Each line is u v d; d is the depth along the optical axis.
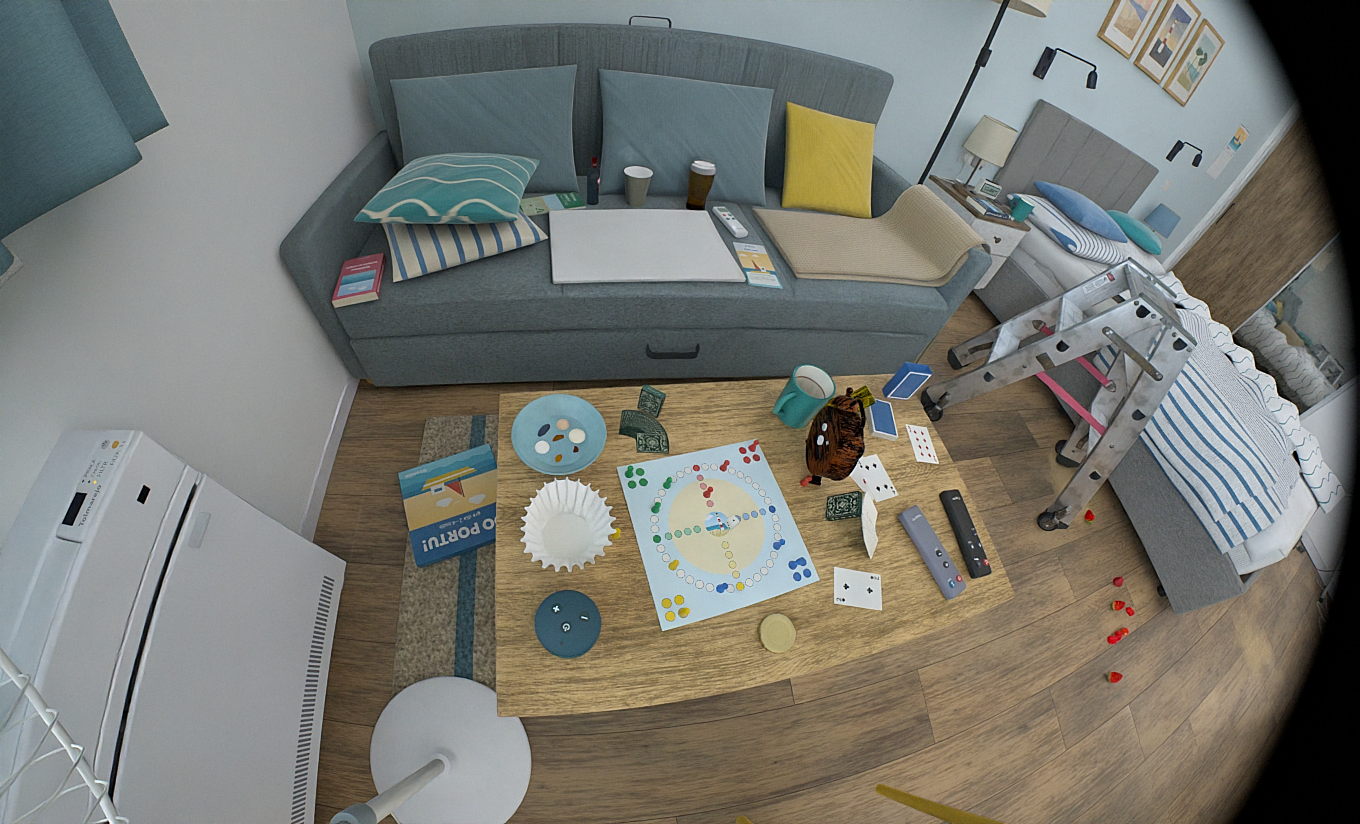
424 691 0.761
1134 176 1.182
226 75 0.587
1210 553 0.563
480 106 1.074
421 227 0.956
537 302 0.993
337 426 1.160
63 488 0.304
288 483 0.913
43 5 0.126
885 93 1.091
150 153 0.460
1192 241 1.381
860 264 1.065
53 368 0.341
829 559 0.552
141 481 0.354
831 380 0.643
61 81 0.172
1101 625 0.735
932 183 1.487
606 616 0.513
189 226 0.579
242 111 0.661
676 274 0.988
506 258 1.040
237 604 0.478
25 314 0.296
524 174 0.986
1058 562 0.886
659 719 0.758
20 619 0.212
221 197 0.651
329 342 1.138
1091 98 0.993
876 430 0.677
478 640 0.856
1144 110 0.926
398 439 1.183
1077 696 0.633
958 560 0.532
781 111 1.193
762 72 1.091
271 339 0.861
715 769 0.687
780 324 1.079
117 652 0.278
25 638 0.202
